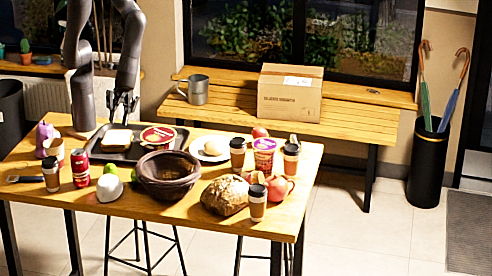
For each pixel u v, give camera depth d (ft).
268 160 8.588
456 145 14.478
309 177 8.775
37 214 13.786
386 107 14.243
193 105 14.028
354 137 13.311
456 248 13.348
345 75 14.770
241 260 12.877
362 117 13.859
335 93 14.403
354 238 13.494
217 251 13.054
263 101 13.464
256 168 8.704
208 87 14.010
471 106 13.971
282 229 7.932
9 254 8.988
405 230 13.751
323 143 15.075
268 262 12.858
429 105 13.797
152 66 14.909
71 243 10.843
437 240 13.542
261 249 13.141
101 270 12.534
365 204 14.044
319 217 13.977
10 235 8.836
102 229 13.462
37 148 8.909
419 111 14.267
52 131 8.907
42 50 15.721
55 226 13.496
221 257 12.924
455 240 13.541
